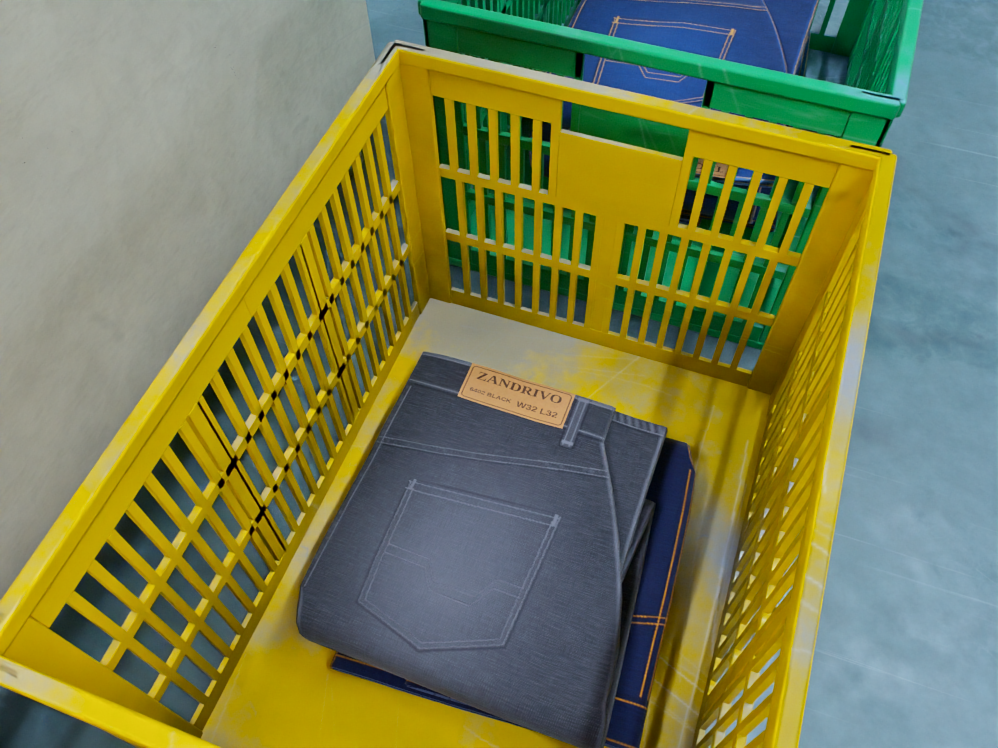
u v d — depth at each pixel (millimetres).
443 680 711
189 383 583
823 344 688
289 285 681
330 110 1012
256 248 616
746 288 1031
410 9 1366
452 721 768
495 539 775
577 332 984
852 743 766
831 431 529
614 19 1053
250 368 995
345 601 750
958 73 1263
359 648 733
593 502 787
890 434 936
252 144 875
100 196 688
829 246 749
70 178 652
